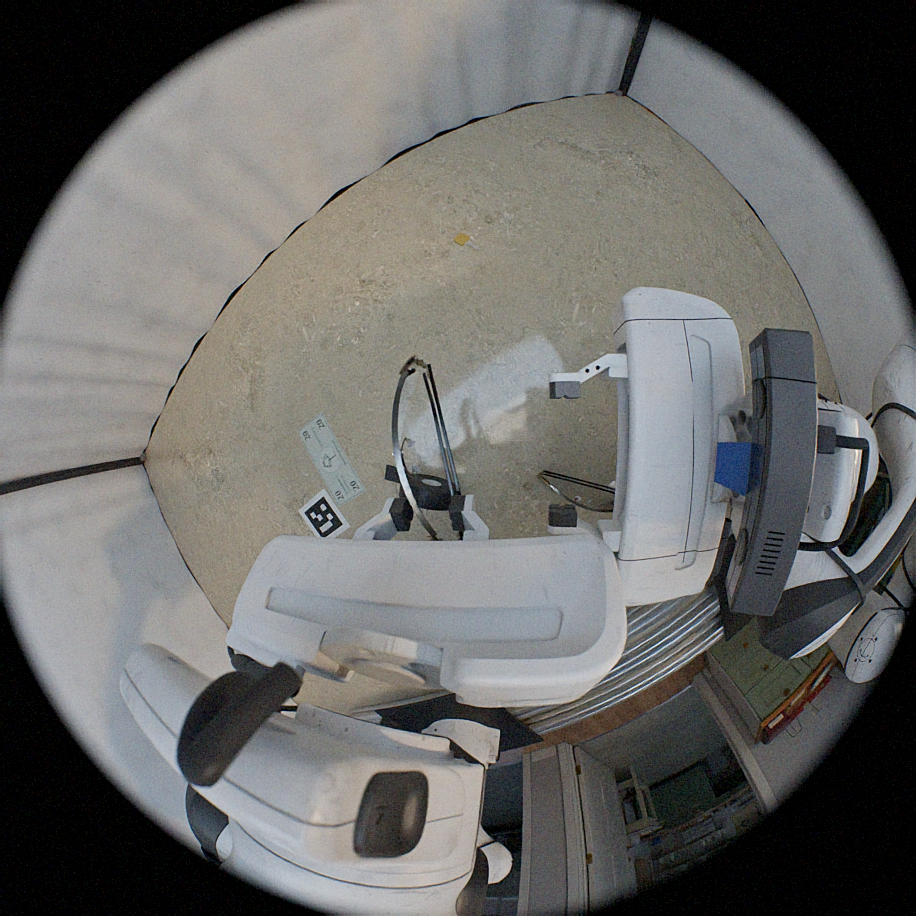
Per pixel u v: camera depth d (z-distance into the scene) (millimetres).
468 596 110
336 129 247
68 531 229
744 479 95
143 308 277
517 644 88
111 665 182
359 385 438
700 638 384
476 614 104
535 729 441
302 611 111
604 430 398
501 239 380
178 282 313
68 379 185
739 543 87
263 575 128
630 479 144
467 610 107
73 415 237
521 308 392
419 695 508
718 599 356
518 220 371
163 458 542
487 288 394
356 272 416
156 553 495
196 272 333
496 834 1580
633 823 640
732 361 106
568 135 321
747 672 686
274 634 97
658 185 314
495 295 394
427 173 375
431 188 379
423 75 193
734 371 106
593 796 878
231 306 457
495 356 406
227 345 467
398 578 122
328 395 447
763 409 72
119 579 341
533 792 1004
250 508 501
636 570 146
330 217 408
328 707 566
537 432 412
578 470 410
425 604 109
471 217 380
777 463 65
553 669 71
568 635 86
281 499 485
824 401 90
